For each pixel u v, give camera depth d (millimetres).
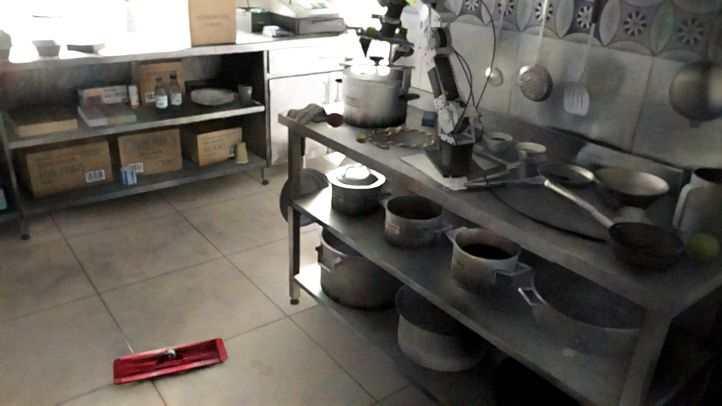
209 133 3447
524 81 1830
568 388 1396
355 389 2056
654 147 1623
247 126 3725
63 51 2820
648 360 1207
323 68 3597
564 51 1780
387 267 1885
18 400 1945
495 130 2029
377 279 2176
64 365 2109
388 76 2001
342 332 2351
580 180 1658
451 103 1628
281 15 3643
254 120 3627
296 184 2280
